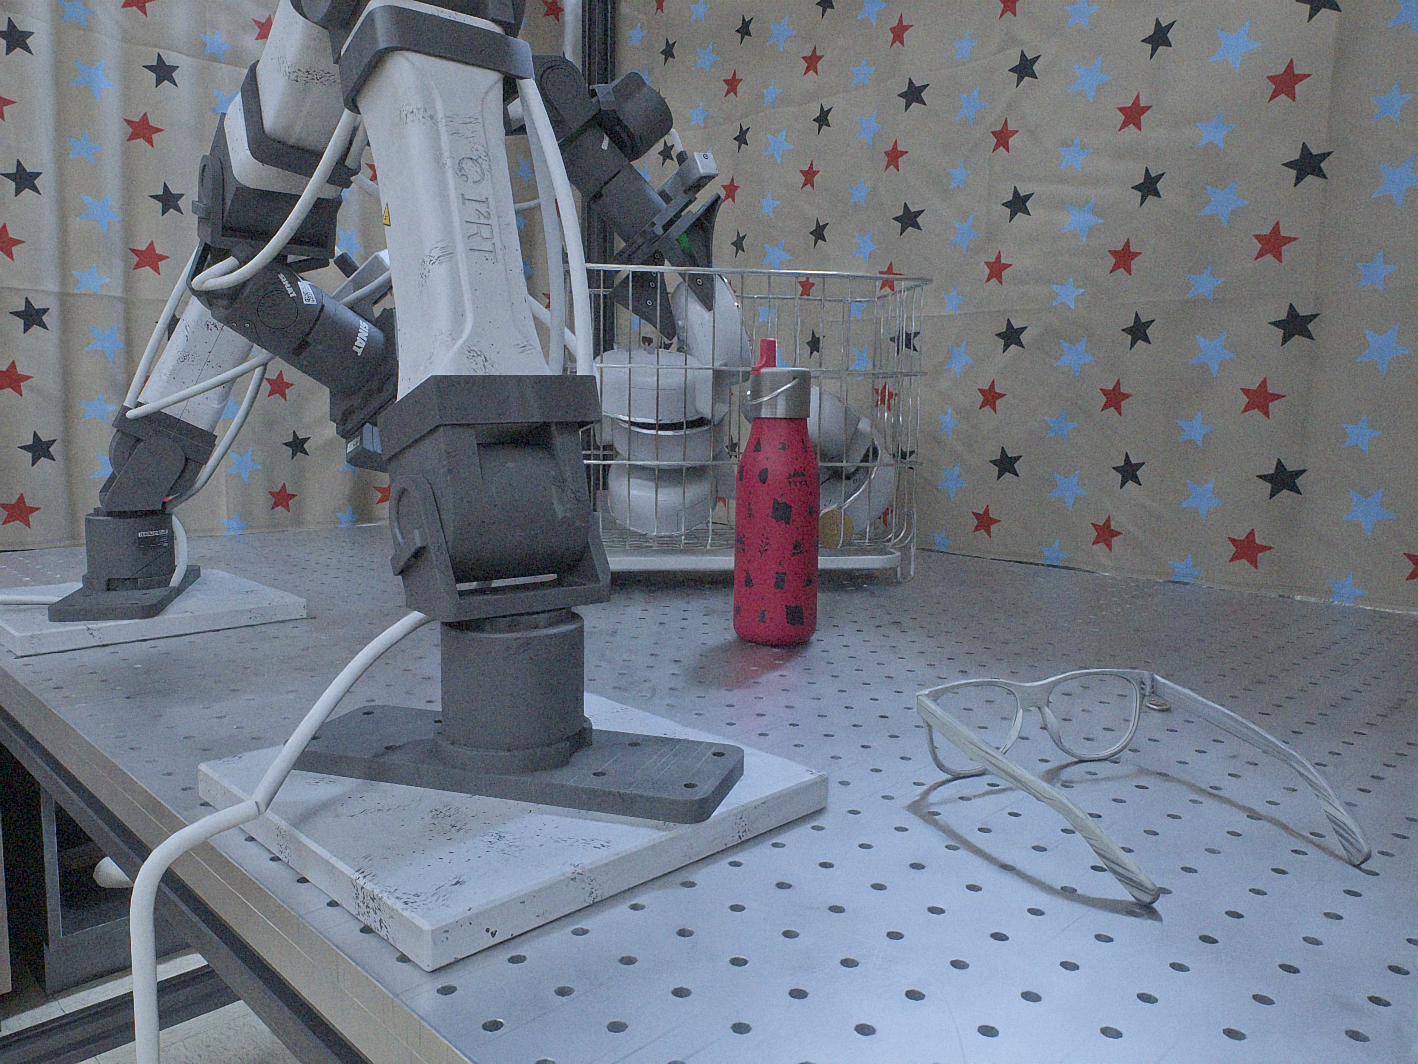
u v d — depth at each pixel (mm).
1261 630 867
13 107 1154
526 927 349
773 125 1459
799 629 773
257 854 408
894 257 1326
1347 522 998
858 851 420
